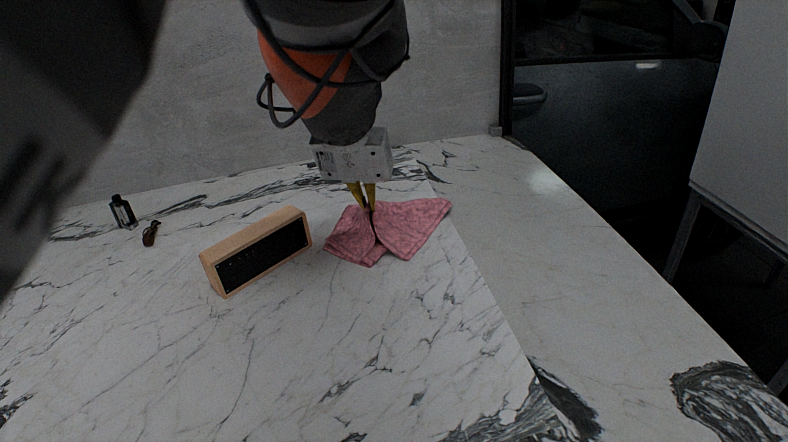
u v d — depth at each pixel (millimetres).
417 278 722
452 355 583
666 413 469
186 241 866
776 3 835
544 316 629
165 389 554
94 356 607
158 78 939
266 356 601
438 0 977
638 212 1687
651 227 1784
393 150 1155
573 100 1305
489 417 498
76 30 56
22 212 64
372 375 565
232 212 950
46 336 647
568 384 525
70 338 642
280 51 263
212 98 999
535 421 486
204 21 893
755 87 950
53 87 57
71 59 58
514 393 523
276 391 550
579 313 626
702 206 1763
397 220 833
